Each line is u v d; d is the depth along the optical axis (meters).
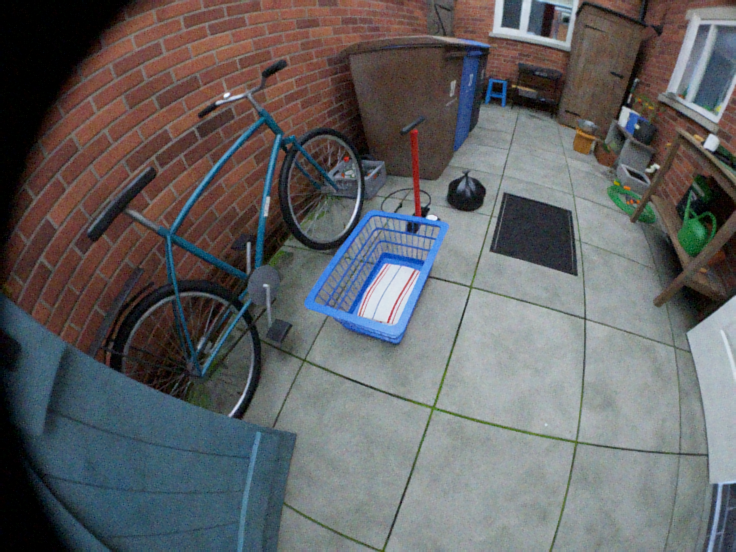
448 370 1.001
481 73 1.802
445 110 1.304
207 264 0.887
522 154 2.061
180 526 0.244
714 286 0.898
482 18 2.084
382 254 1.277
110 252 0.390
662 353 1.020
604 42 1.526
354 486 0.758
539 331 1.092
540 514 0.699
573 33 1.868
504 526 0.684
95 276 0.342
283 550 0.582
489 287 1.214
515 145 2.182
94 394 0.142
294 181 1.282
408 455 0.828
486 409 0.919
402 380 0.977
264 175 1.049
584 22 1.402
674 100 1.277
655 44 1.165
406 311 0.836
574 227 1.490
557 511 0.699
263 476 0.581
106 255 0.375
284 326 0.877
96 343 0.260
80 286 0.282
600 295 1.203
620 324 1.112
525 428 0.877
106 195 0.305
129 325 0.368
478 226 1.447
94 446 0.117
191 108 0.483
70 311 0.247
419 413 0.911
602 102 2.259
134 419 0.219
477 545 0.649
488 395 0.948
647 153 1.778
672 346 1.044
